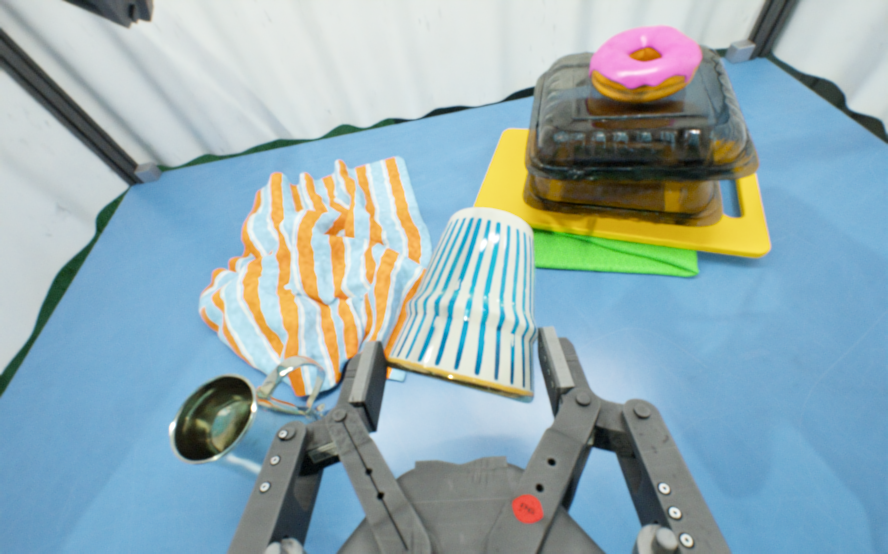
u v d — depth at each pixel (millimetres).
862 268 407
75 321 540
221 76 644
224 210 641
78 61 588
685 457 329
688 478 107
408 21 600
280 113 697
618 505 316
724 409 347
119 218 674
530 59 683
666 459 113
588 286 445
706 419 344
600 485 327
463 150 638
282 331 423
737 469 318
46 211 588
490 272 169
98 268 601
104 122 680
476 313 159
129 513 373
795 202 471
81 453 418
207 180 704
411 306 177
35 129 598
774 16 608
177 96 649
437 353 155
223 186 684
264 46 596
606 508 316
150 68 610
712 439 334
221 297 448
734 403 348
